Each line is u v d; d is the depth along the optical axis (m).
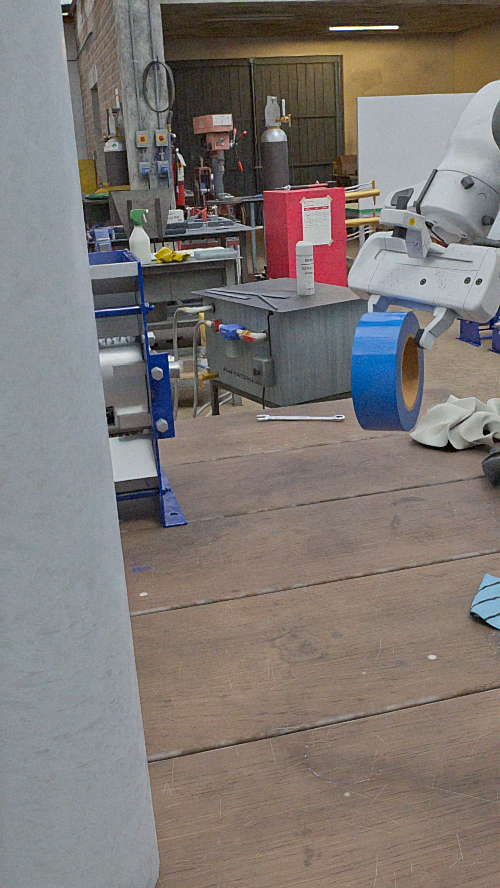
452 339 5.958
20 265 0.424
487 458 1.304
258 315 3.132
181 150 13.971
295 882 0.604
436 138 8.156
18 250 0.421
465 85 14.234
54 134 0.427
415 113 8.028
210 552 1.110
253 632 0.922
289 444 1.490
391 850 0.626
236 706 0.801
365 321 0.925
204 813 0.673
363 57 14.091
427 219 0.973
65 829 0.527
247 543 1.129
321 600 0.979
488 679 0.818
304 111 14.270
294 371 3.111
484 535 1.113
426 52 14.319
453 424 1.426
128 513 1.244
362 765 0.715
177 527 1.189
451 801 0.670
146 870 0.585
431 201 0.958
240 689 0.826
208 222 5.906
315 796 0.684
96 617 0.504
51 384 0.449
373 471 1.348
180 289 4.494
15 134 0.407
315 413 1.652
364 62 14.121
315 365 3.153
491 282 0.903
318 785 0.696
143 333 1.108
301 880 0.605
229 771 0.717
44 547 0.469
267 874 0.612
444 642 0.883
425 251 0.956
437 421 1.484
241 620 0.947
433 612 0.940
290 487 1.305
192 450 1.488
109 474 0.507
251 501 1.262
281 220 5.577
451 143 0.976
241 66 13.803
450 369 5.201
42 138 0.419
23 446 0.448
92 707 0.514
